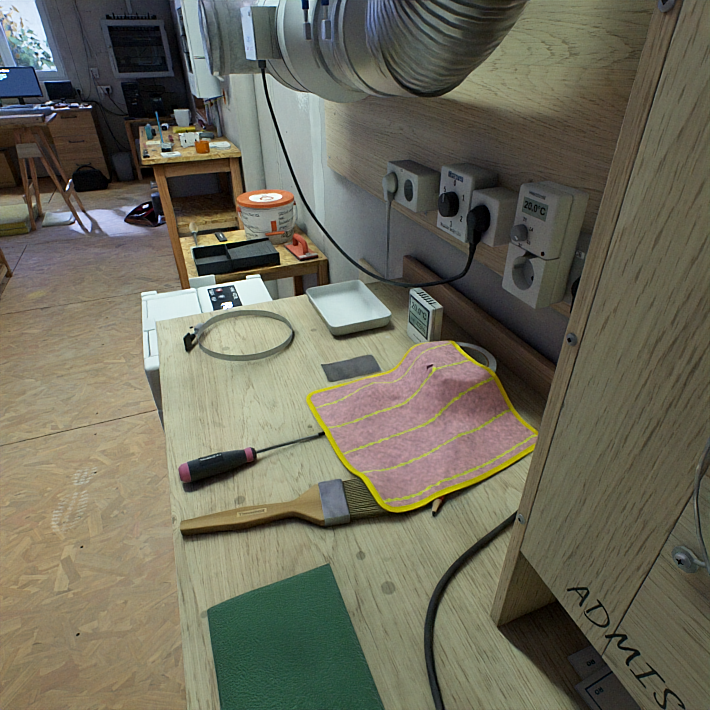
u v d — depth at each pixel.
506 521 0.513
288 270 1.639
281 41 0.787
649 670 0.265
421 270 0.970
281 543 0.503
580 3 0.515
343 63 0.651
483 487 0.562
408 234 1.052
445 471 0.570
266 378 0.750
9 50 4.991
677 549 0.227
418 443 0.621
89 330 2.591
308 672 0.394
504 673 0.398
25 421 1.972
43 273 3.244
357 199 1.290
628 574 0.264
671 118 0.189
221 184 2.917
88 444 1.854
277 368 0.772
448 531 0.513
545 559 0.334
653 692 0.265
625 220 0.218
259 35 0.815
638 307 0.221
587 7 0.508
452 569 0.469
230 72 1.126
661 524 0.236
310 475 0.581
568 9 0.530
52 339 2.517
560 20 0.543
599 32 0.501
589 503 0.280
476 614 0.439
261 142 2.293
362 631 0.428
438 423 0.648
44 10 4.941
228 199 2.808
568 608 0.322
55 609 1.315
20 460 1.788
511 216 0.659
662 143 0.195
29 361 2.345
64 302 2.876
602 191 0.539
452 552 0.492
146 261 3.398
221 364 0.784
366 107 1.070
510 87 0.639
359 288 0.994
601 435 0.260
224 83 2.319
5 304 2.864
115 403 2.062
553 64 0.565
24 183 3.808
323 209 1.593
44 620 1.291
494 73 0.662
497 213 0.649
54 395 2.116
